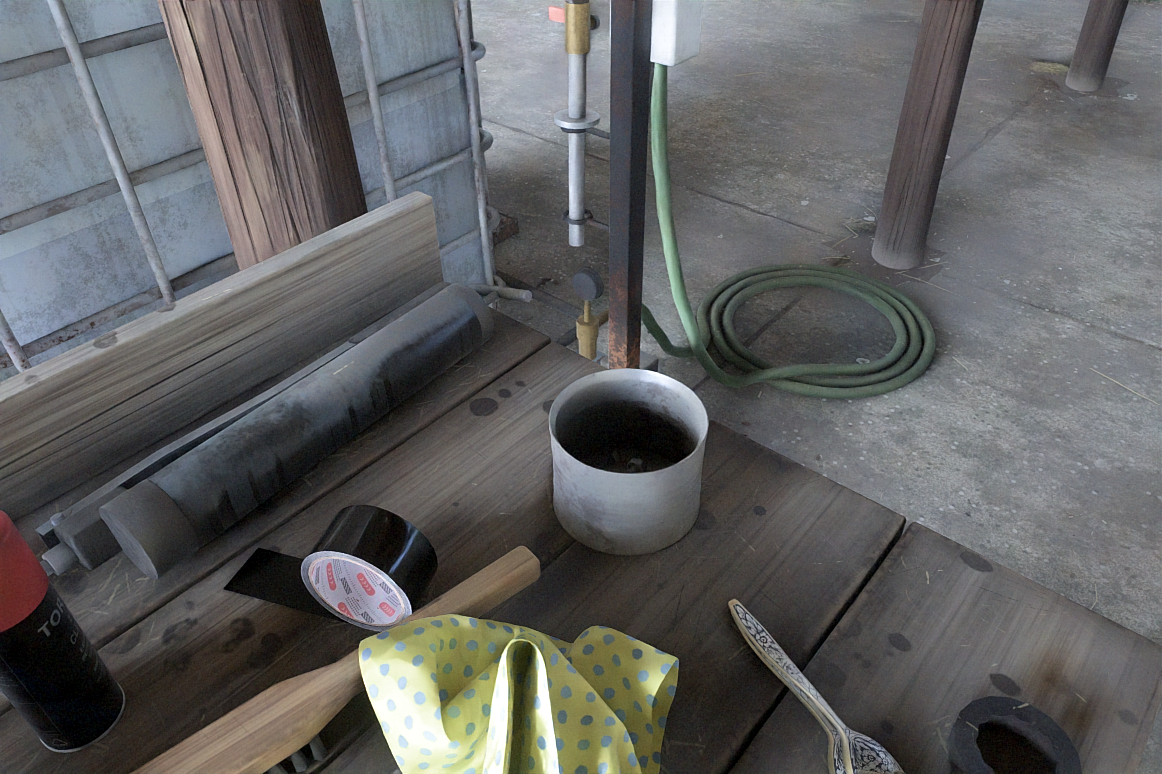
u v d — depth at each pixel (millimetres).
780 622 505
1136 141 3083
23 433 558
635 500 514
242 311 648
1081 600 1536
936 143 2182
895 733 449
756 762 438
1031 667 478
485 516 575
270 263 665
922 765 436
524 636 397
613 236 1287
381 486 599
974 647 489
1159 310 2245
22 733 459
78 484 603
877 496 1745
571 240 1359
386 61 1370
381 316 762
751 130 3226
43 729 436
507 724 374
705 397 2001
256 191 800
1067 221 2630
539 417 653
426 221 757
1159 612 1513
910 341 2130
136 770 403
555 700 420
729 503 580
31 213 1039
